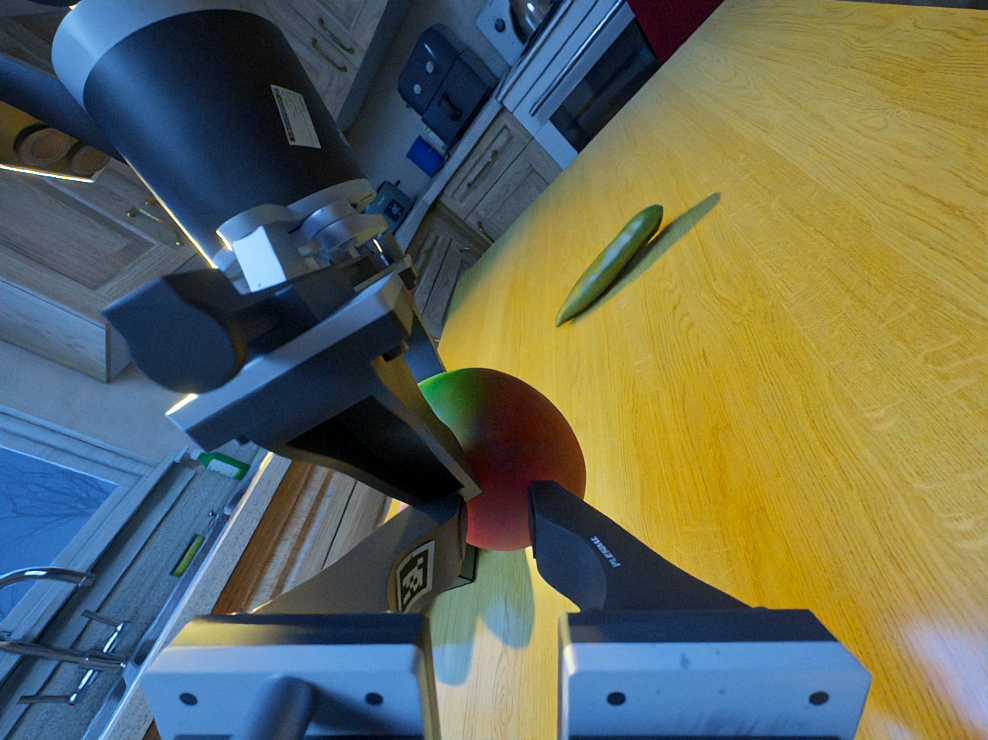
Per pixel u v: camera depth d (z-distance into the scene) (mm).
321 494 784
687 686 54
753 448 233
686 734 56
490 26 1522
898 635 153
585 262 535
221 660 57
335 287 88
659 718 55
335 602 78
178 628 544
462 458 118
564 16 1070
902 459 178
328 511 773
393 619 63
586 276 443
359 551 95
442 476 122
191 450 1169
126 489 1101
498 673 292
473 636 333
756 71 447
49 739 775
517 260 776
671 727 56
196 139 87
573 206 686
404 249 1299
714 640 57
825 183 291
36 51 1093
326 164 101
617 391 351
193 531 1070
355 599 79
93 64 82
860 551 173
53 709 794
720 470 241
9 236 865
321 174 100
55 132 115
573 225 640
